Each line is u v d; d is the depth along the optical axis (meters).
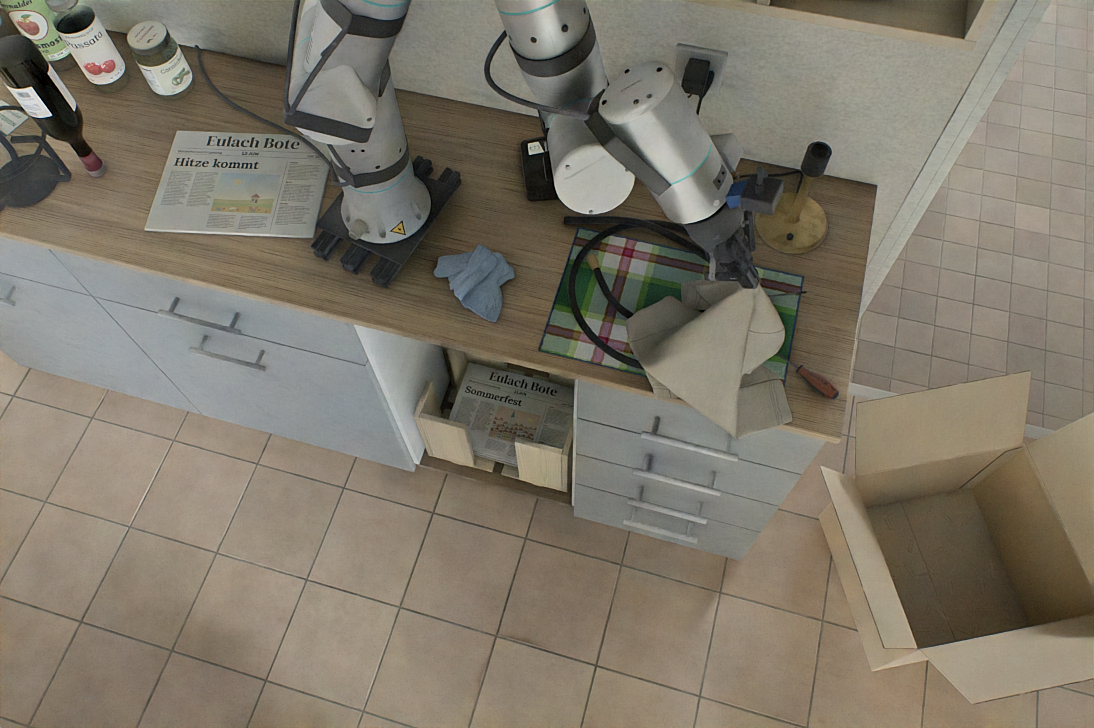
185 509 2.309
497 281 1.506
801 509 2.259
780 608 2.149
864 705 2.041
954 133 1.455
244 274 1.567
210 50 1.825
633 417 1.574
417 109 1.732
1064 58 2.937
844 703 2.045
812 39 1.380
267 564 2.236
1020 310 2.506
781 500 1.720
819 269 1.535
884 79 1.407
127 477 2.355
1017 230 2.630
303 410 2.080
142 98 1.767
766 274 1.533
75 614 2.192
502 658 2.114
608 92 1.069
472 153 1.677
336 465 2.353
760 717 2.036
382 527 2.271
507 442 2.227
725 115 1.573
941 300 2.528
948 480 2.160
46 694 2.107
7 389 2.487
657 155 1.061
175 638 2.158
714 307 1.327
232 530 2.279
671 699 2.060
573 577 2.197
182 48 1.827
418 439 2.200
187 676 2.117
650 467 1.765
